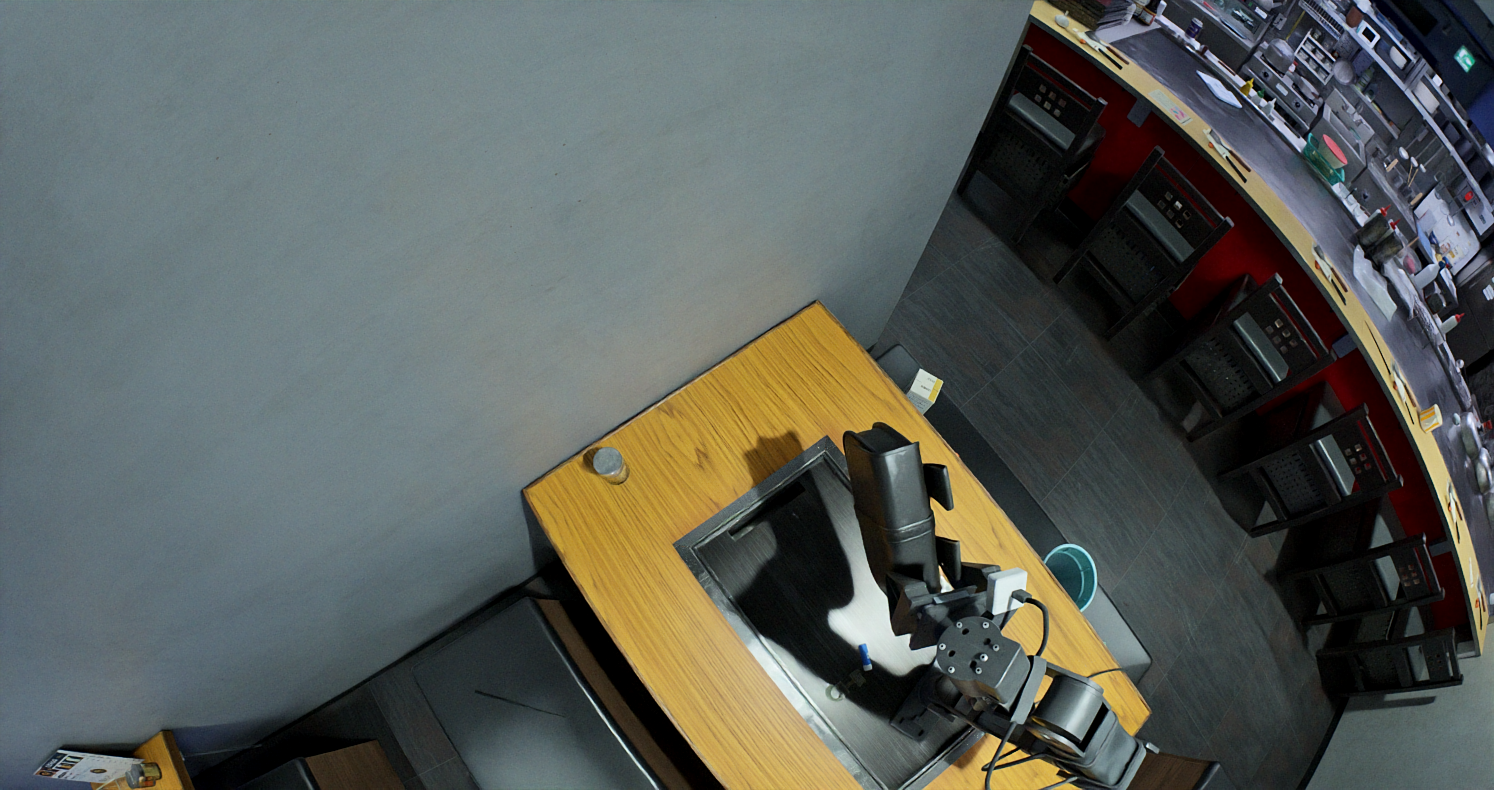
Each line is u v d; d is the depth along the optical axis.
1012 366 1.824
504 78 0.342
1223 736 1.152
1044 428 1.720
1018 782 0.690
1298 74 1.932
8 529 0.168
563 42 0.348
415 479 0.684
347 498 0.602
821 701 0.790
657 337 0.825
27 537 0.195
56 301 0.165
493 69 0.330
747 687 0.791
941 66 0.674
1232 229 1.415
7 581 0.171
